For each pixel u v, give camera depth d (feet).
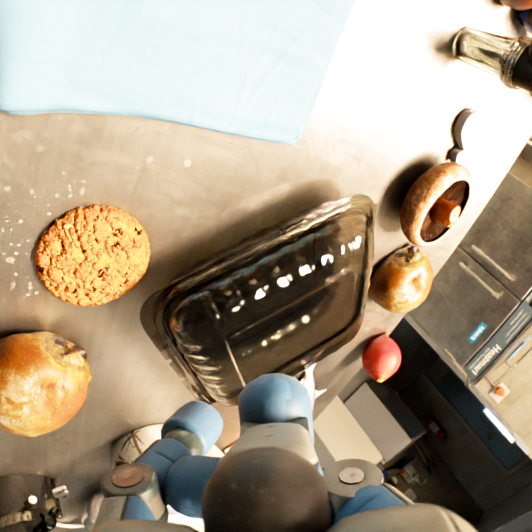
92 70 0.547
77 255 0.744
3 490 1.161
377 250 1.501
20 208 0.655
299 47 0.717
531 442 6.080
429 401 18.021
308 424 0.349
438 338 5.617
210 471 0.391
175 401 1.476
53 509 1.162
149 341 1.142
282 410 0.358
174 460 0.437
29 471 1.280
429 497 14.703
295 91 0.789
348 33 0.765
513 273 4.708
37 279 0.782
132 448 1.384
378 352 2.024
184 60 0.624
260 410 0.360
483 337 5.038
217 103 0.716
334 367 2.156
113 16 0.506
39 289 0.802
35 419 0.785
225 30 0.620
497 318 4.882
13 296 0.771
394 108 1.009
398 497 0.318
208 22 0.593
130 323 1.045
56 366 0.830
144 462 0.417
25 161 0.603
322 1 0.659
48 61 0.488
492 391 6.807
